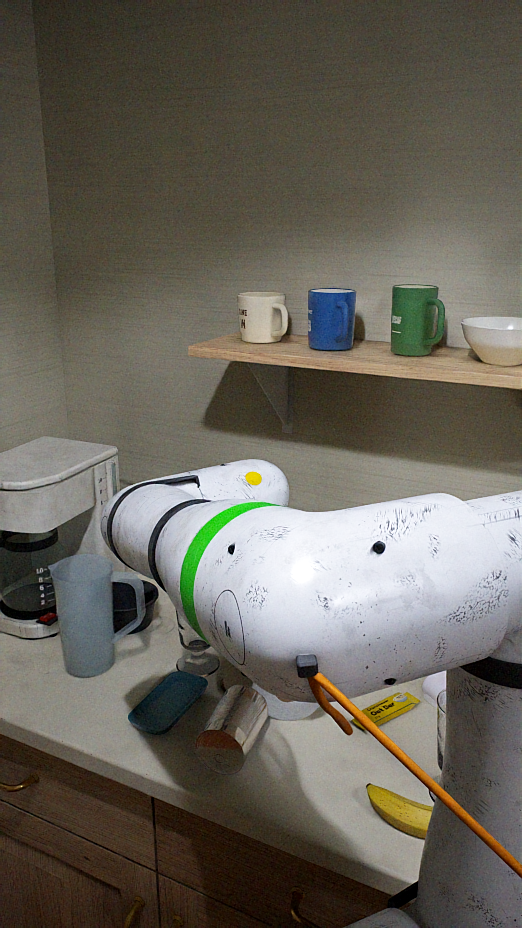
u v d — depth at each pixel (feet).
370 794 3.226
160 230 4.896
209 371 5.035
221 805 3.277
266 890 3.418
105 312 5.294
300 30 4.122
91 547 4.831
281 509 1.750
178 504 2.304
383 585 1.473
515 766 1.859
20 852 4.300
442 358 3.884
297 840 3.117
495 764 1.875
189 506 2.254
